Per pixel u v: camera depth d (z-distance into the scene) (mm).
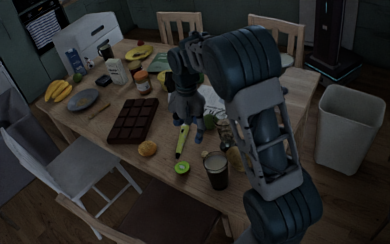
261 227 405
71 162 1510
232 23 3056
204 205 1159
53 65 3189
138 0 3683
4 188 1516
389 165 1547
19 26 2641
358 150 1384
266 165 384
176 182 921
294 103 1105
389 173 1504
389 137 1713
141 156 1044
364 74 2306
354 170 1522
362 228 1299
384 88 2107
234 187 862
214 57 349
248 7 2784
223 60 333
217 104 1181
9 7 2460
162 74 1330
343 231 1321
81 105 1399
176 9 3404
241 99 355
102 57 1825
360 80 2251
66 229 1667
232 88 347
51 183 1182
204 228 1077
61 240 1604
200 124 750
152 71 1480
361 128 1276
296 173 393
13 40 2634
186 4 3252
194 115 730
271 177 392
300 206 391
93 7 3410
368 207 1381
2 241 1636
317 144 1597
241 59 336
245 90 353
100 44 2266
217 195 852
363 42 2242
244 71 341
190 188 892
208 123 1043
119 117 1211
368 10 2015
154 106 1225
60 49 2190
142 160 1027
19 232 1686
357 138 1336
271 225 382
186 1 3218
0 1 2346
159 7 3550
